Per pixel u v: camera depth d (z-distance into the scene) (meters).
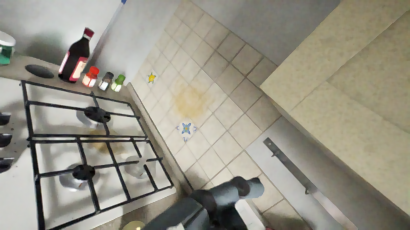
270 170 0.545
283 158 0.523
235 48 0.649
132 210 0.493
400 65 0.201
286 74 0.260
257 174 0.557
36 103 0.500
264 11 0.610
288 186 0.511
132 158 0.636
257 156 0.572
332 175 0.457
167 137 0.807
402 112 0.196
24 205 0.357
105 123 0.621
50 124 0.520
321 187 0.467
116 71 1.147
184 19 0.819
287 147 0.524
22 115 0.487
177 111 0.783
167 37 0.874
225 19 0.698
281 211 0.507
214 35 0.710
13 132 0.442
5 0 0.896
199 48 0.748
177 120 0.777
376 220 0.408
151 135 0.843
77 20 1.094
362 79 0.217
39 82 0.617
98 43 1.170
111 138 0.641
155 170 0.677
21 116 0.484
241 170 0.588
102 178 0.502
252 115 0.586
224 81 0.661
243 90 0.614
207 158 0.669
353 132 0.210
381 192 0.193
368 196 0.418
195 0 0.803
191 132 0.726
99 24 1.172
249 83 0.604
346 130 0.214
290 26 0.557
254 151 0.579
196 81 0.738
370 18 0.214
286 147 0.526
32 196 0.375
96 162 0.527
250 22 0.634
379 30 0.208
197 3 0.794
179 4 0.849
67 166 0.462
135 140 0.693
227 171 0.617
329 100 0.227
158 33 0.935
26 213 0.351
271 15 0.595
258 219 0.507
